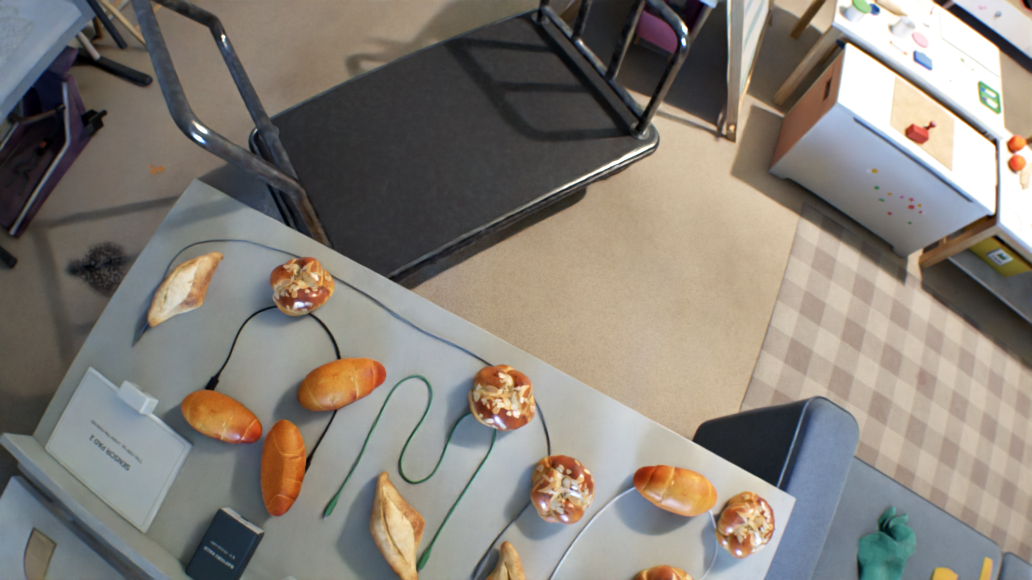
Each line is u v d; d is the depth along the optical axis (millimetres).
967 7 1941
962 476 1442
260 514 725
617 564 712
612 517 730
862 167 1448
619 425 765
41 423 749
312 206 919
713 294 1605
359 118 1416
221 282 815
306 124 1411
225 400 727
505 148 1395
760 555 713
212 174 1698
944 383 1532
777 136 1780
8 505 711
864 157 1410
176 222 843
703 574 707
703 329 1575
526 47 1496
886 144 1315
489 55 1484
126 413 747
